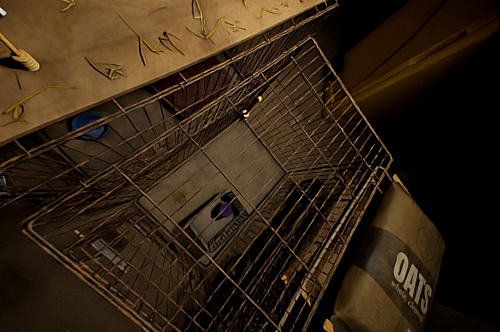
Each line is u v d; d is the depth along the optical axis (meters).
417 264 0.701
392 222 0.719
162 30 0.389
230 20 0.468
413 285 0.670
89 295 0.848
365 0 2.331
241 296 0.781
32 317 0.765
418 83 1.173
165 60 0.382
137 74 0.355
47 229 0.824
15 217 0.790
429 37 1.055
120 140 0.974
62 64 0.309
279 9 0.550
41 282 0.792
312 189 1.195
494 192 2.196
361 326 0.563
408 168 2.178
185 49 0.404
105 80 0.331
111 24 0.350
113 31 0.350
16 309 0.749
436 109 1.450
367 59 1.410
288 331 0.973
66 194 0.311
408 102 1.377
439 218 2.276
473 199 2.279
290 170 1.449
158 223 0.964
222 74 1.209
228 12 0.469
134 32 0.365
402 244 0.693
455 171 2.659
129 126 1.001
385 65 1.255
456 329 0.936
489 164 2.501
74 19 0.327
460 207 2.298
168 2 0.405
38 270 0.794
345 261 0.752
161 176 0.993
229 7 0.473
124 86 0.342
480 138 1.581
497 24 0.810
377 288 0.608
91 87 0.321
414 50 1.112
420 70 1.068
